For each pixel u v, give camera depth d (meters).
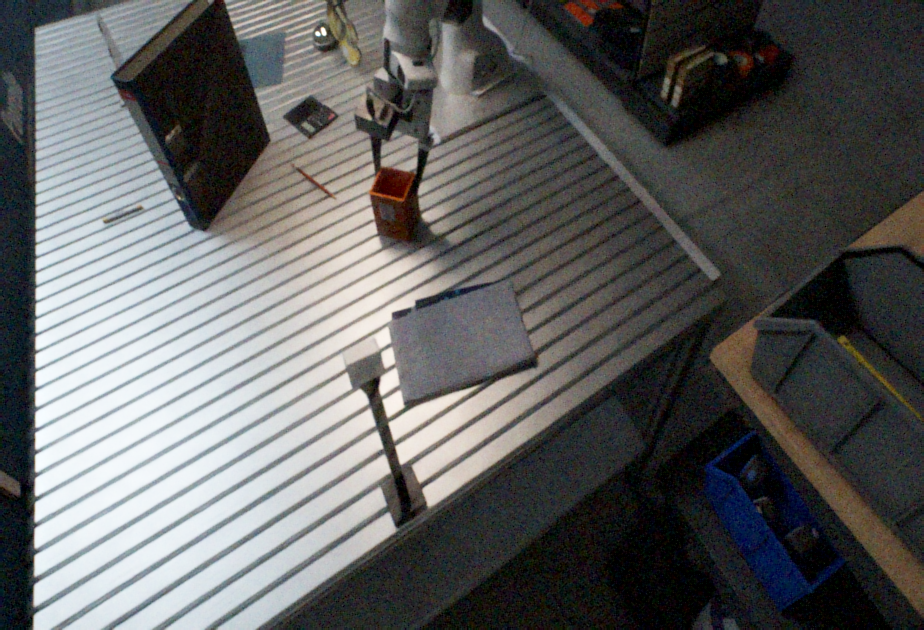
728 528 1.028
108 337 1.044
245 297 1.079
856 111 2.577
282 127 1.378
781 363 0.727
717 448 1.129
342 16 1.412
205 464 0.891
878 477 0.654
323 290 1.084
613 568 1.445
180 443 0.920
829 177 2.333
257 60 1.545
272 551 0.817
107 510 0.860
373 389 0.607
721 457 1.043
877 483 0.659
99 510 0.853
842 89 2.675
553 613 1.443
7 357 1.165
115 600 0.782
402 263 1.117
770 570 0.950
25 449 1.110
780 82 2.719
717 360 0.809
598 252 1.121
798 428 0.737
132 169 1.302
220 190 1.203
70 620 0.777
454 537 1.325
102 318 1.059
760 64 2.555
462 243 1.151
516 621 1.435
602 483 1.402
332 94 1.447
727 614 1.134
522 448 0.907
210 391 0.965
